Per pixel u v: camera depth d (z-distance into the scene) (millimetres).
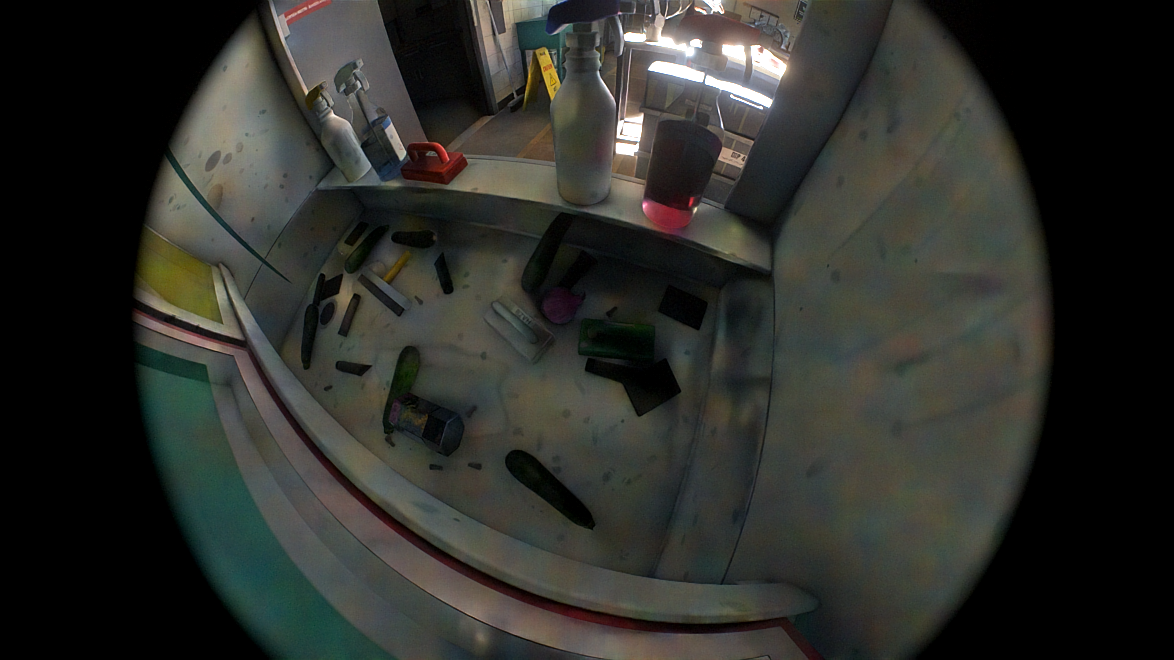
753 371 340
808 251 262
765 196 344
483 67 1543
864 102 125
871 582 51
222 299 151
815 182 251
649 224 378
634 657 63
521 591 99
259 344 154
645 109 1003
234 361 103
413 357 477
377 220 694
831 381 181
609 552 382
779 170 294
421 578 78
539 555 130
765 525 188
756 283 404
